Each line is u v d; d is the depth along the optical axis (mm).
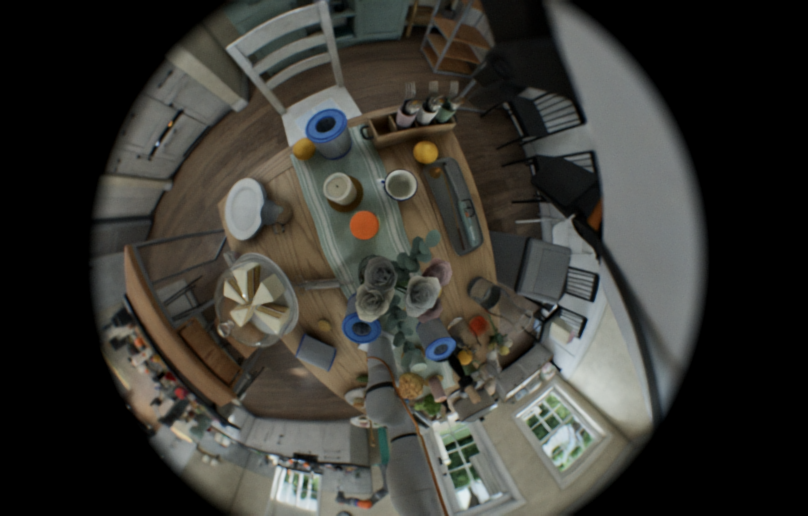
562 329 1132
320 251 476
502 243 979
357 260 500
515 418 1241
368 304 226
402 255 231
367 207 468
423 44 679
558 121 634
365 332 435
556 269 625
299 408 1657
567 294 1303
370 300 226
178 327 245
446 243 532
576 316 1157
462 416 696
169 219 658
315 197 433
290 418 1748
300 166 399
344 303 527
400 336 230
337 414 1774
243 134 766
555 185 55
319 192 432
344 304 528
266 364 1359
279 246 447
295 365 1412
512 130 1153
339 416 1799
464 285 582
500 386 1682
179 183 617
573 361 1132
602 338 717
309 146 338
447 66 827
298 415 1723
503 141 1177
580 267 1048
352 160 425
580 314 1090
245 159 853
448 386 750
